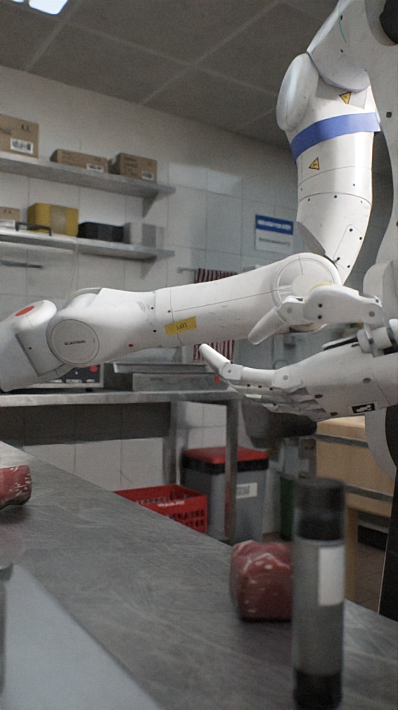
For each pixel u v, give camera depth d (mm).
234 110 3112
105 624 301
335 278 709
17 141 2513
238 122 3268
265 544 334
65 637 240
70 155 2672
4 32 2400
